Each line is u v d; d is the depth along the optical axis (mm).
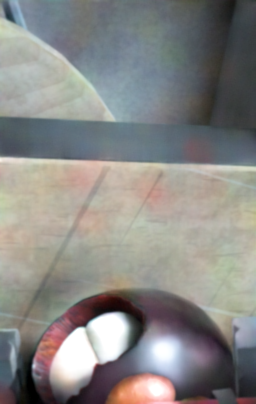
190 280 309
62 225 288
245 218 301
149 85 1130
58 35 1076
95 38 1087
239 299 317
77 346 279
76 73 603
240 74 1080
